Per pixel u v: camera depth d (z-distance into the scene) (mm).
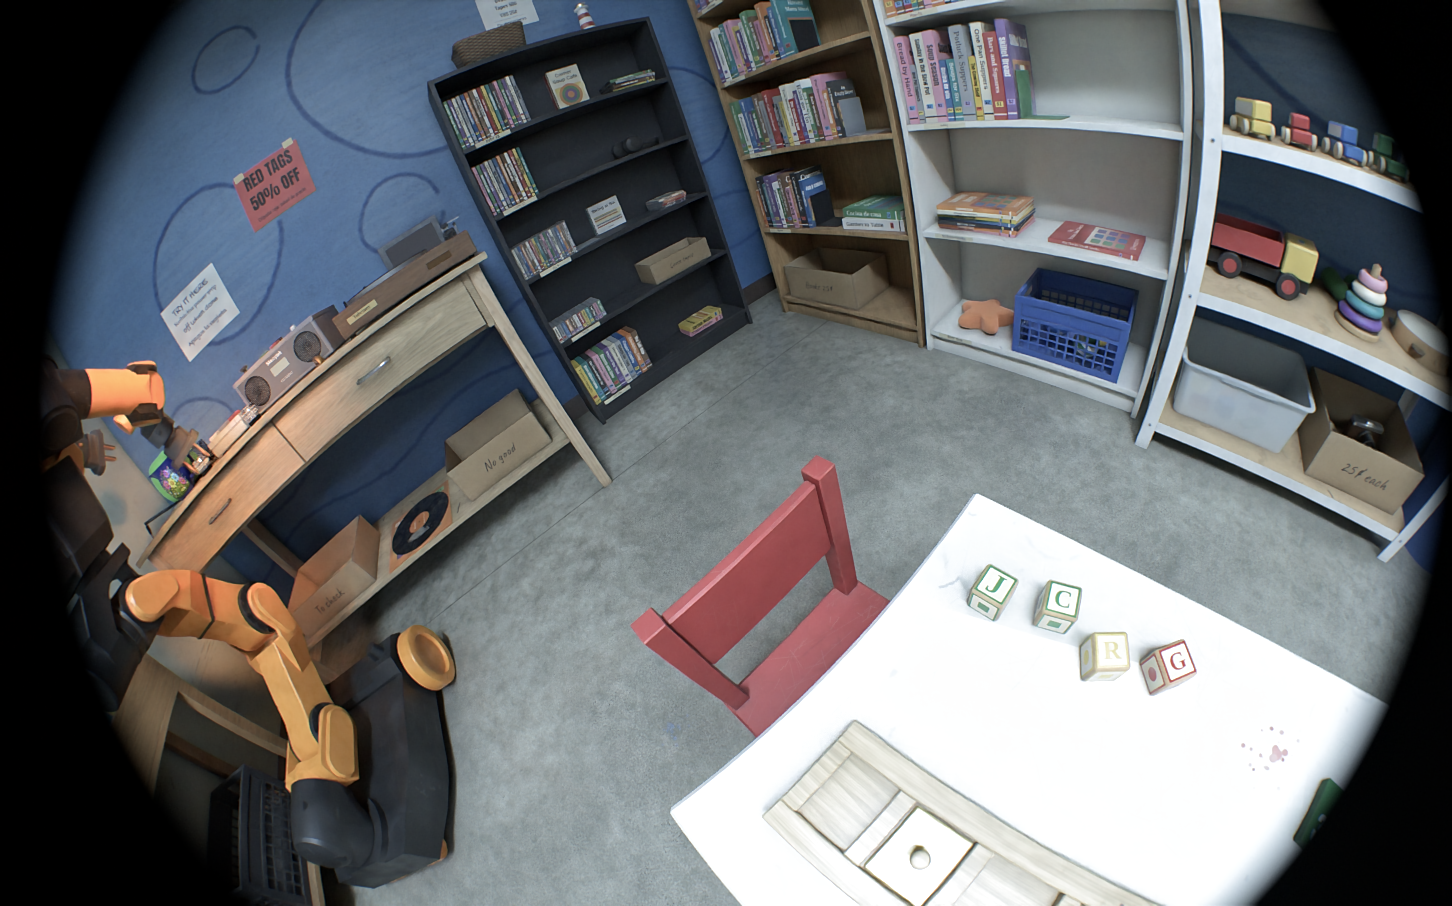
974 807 196
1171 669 189
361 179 965
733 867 214
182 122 396
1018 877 146
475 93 985
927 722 270
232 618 446
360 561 1022
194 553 521
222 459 561
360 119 874
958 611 336
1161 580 603
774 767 277
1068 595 276
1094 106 734
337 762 462
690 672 404
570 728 769
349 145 887
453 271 873
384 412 1286
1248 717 136
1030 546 355
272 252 828
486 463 1232
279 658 525
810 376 1568
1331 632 273
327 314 810
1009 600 313
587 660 909
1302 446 498
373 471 1306
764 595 455
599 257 1659
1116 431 928
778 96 1278
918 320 1437
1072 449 949
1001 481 965
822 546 505
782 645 572
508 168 1165
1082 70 692
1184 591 558
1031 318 1078
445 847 510
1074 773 190
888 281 1747
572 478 1511
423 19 841
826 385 1497
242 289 784
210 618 384
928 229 1203
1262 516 546
